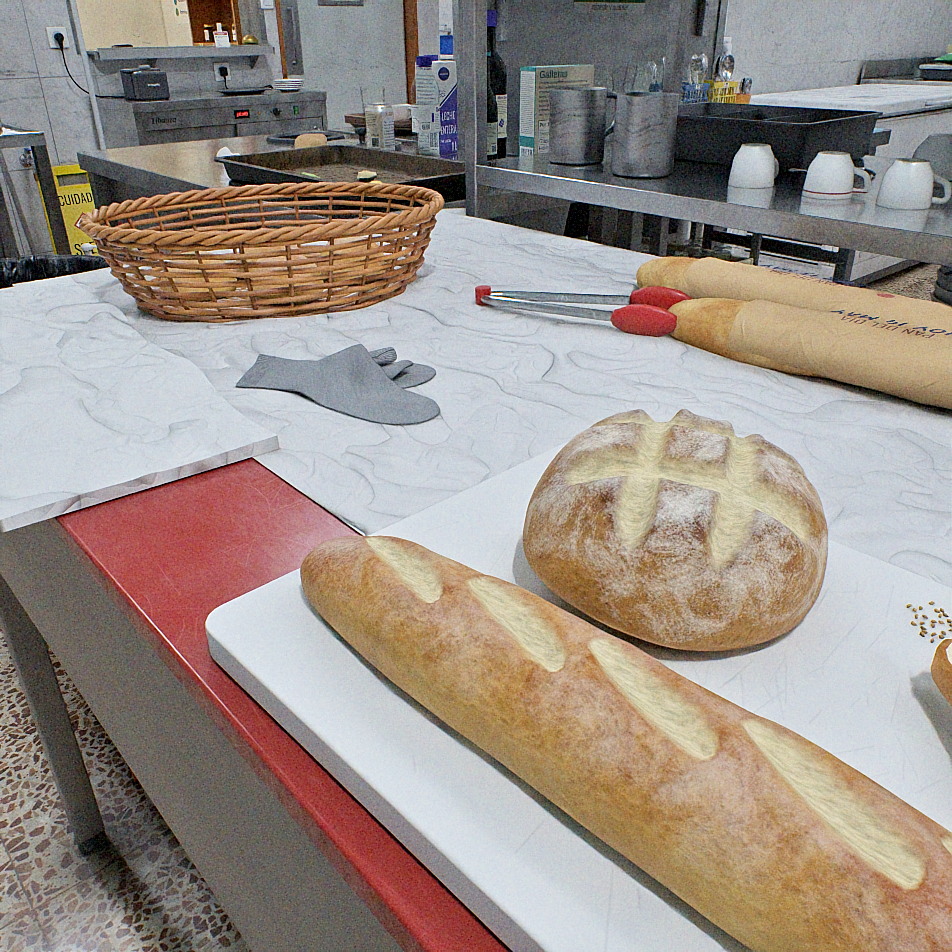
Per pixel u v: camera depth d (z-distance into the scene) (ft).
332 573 1.273
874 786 0.833
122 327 2.774
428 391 2.348
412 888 0.994
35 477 1.844
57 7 12.158
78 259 6.611
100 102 12.528
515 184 4.274
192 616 1.461
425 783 1.045
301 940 1.373
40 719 3.806
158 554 1.636
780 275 2.754
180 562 1.610
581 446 1.352
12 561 2.579
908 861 0.767
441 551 1.509
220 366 2.538
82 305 3.016
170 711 1.566
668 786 0.867
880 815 0.799
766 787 0.830
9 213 12.657
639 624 1.212
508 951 0.925
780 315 2.424
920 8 15.912
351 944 1.167
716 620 1.187
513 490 1.705
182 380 2.339
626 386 2.366
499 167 4.349
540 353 2.612
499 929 0.920
